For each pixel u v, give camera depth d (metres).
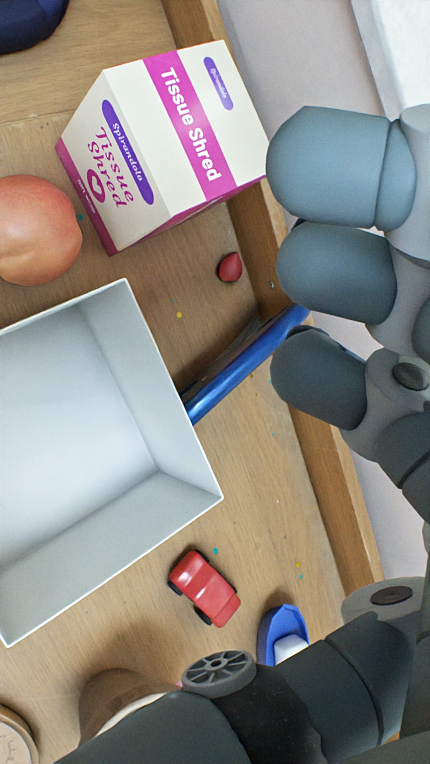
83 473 0.437
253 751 0.093
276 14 0.401
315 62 0.392
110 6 0.433
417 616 0.124
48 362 0.420
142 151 0.319
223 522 0.511
